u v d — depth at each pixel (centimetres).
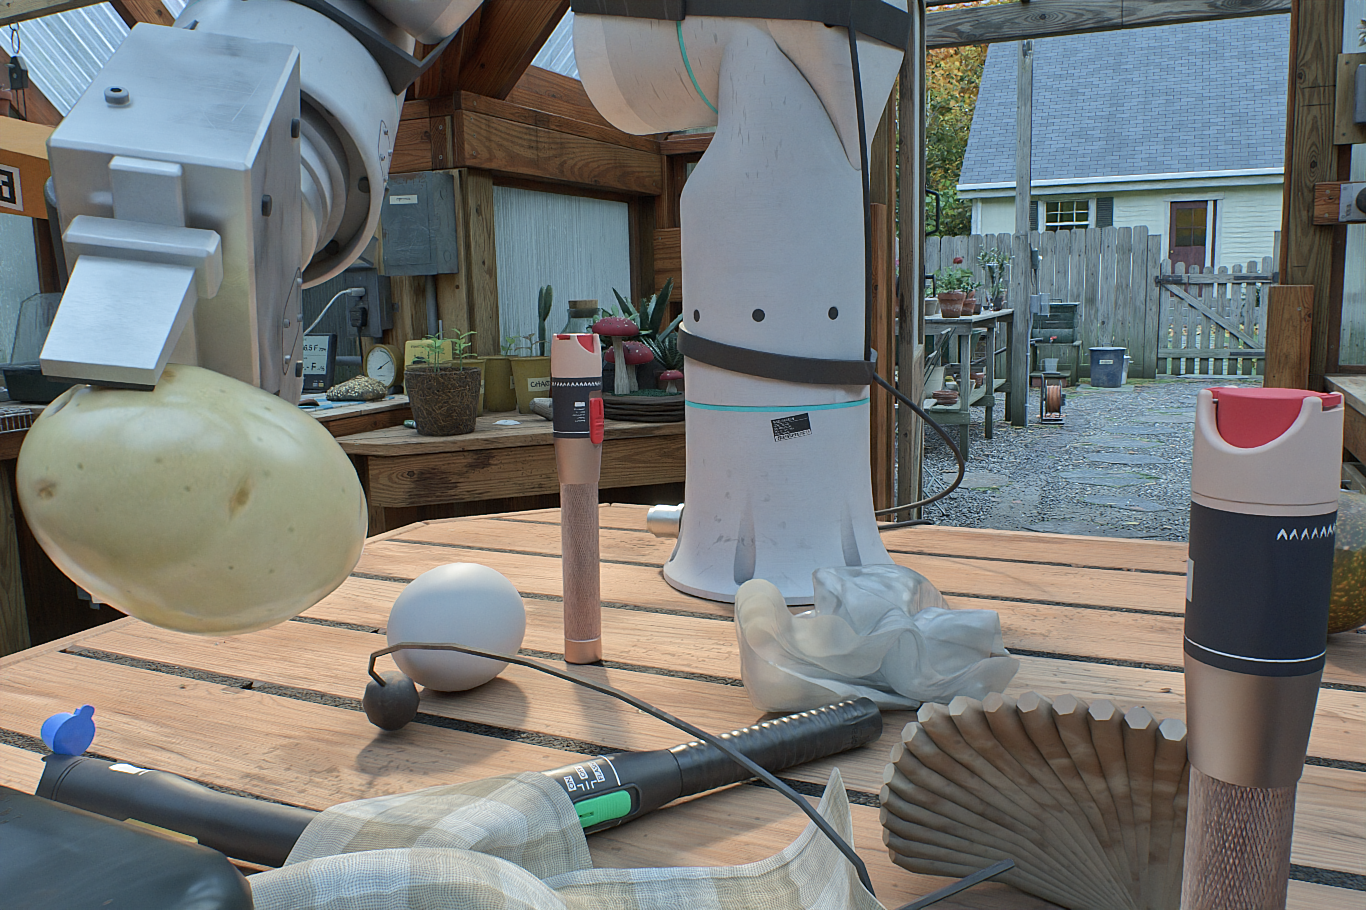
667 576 70.9
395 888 28.7
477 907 28.2
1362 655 53.9
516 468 182.6
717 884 34.8
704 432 67.9
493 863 30.9
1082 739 28.8
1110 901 31.5
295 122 32.6
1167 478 527.7
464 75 223.5
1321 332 230.1
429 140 217.8
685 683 53.0
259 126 28.2
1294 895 33.2
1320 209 224.8
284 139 31.5
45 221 265.5
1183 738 27.5
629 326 196.0
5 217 257.8
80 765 38.9
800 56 61.3
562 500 55.3
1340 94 220.5
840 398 66.1
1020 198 705.1
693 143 285.1
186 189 26.8
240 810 35.9
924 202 350.1
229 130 27.7
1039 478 536.8
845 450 66.9
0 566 211.4
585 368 53.8
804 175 63.0
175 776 38.1
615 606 66.5
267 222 30.0
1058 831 31.8
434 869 29.1
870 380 66.6
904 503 286.5
